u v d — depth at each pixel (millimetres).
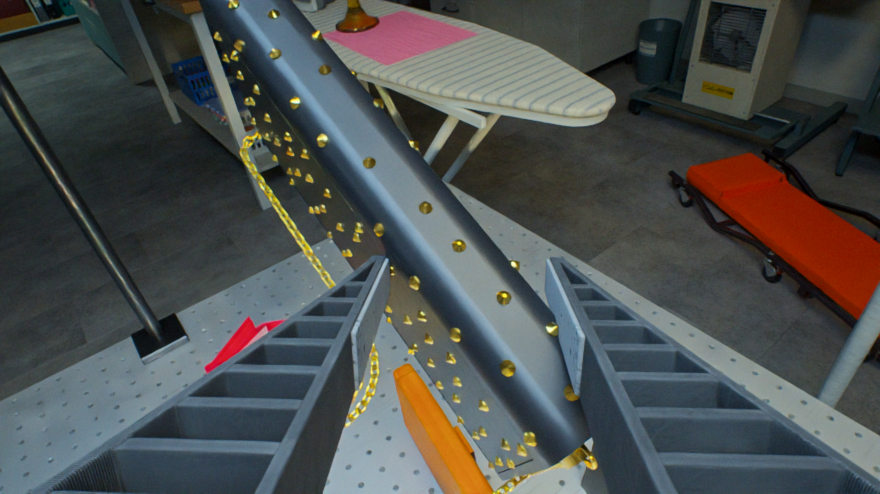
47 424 634
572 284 144
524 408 137
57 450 605
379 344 678
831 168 2221
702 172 2108
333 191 186
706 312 1689
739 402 93
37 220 2560
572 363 124
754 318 1650
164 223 2423
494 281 149
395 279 177
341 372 110
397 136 170
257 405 91
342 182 168
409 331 215
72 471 75
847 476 75
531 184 2360
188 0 1874
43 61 4664
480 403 164
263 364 114
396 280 176
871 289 1584
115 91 3869
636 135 2600
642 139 2564
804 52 2596
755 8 2227
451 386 200
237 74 222
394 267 167
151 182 2738
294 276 800
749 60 2411
